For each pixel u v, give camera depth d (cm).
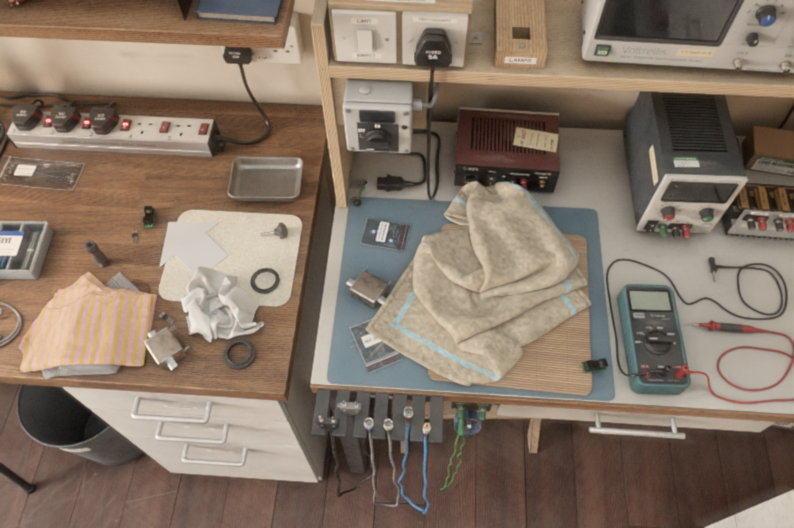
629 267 120.9
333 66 96.7
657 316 111.9
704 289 118.5
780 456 176.8
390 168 132.7
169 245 123.7
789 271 120.2
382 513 170.6
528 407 115.6
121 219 127.1
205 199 129.3
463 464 176.5
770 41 89.0
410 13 88.5
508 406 115.9
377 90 98.3
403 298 117.1
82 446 153.5
